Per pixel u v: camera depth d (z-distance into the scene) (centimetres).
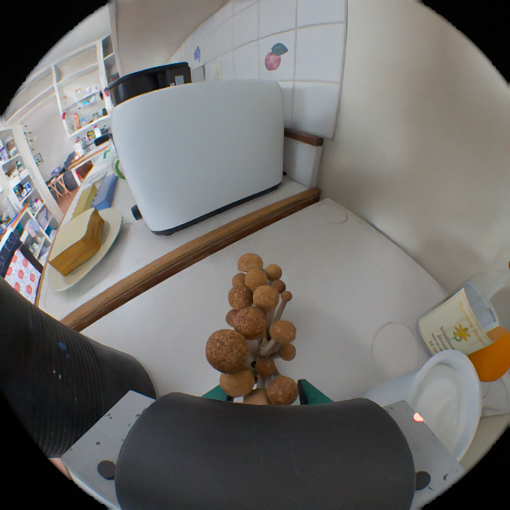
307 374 13.3
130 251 21.8
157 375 12.5
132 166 14.6
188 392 11.9
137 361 12.3
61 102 60.8
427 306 16.6
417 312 16.3
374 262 21.4
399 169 18.5
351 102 18.1
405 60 7.9
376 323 16.0
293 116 27.3
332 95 19.1
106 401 5.4
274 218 28.9
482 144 6.8
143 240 23.2
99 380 5.8
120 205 30.5
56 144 203.2
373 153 20.5
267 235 24.4
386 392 8.4
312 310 17.4
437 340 11.2
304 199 30.7
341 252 22.5
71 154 248.6
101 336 13.9
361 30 8.2
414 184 17.6
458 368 5.9
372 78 13.1
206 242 23.1
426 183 16.0
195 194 21.1
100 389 5.5
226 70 31.2
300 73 19.9
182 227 23.2
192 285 19.2
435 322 11.8
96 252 20.1
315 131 25.8
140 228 25.1
